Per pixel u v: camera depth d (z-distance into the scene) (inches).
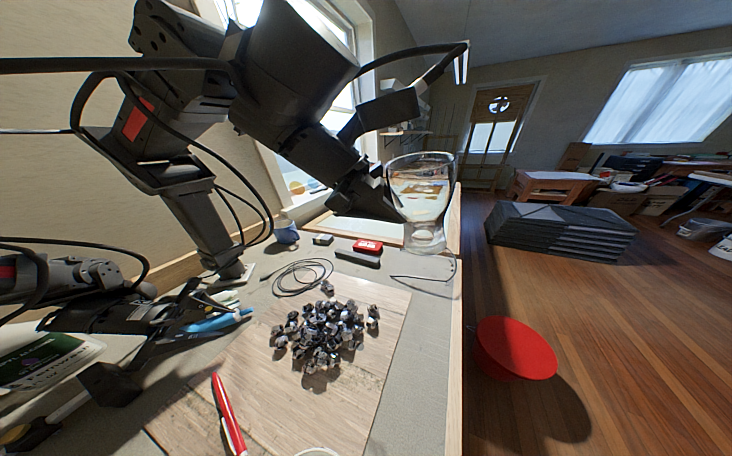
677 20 68.47
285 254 23.94
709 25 73.20
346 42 44.78
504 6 56.09
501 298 49.78
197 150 19.23
